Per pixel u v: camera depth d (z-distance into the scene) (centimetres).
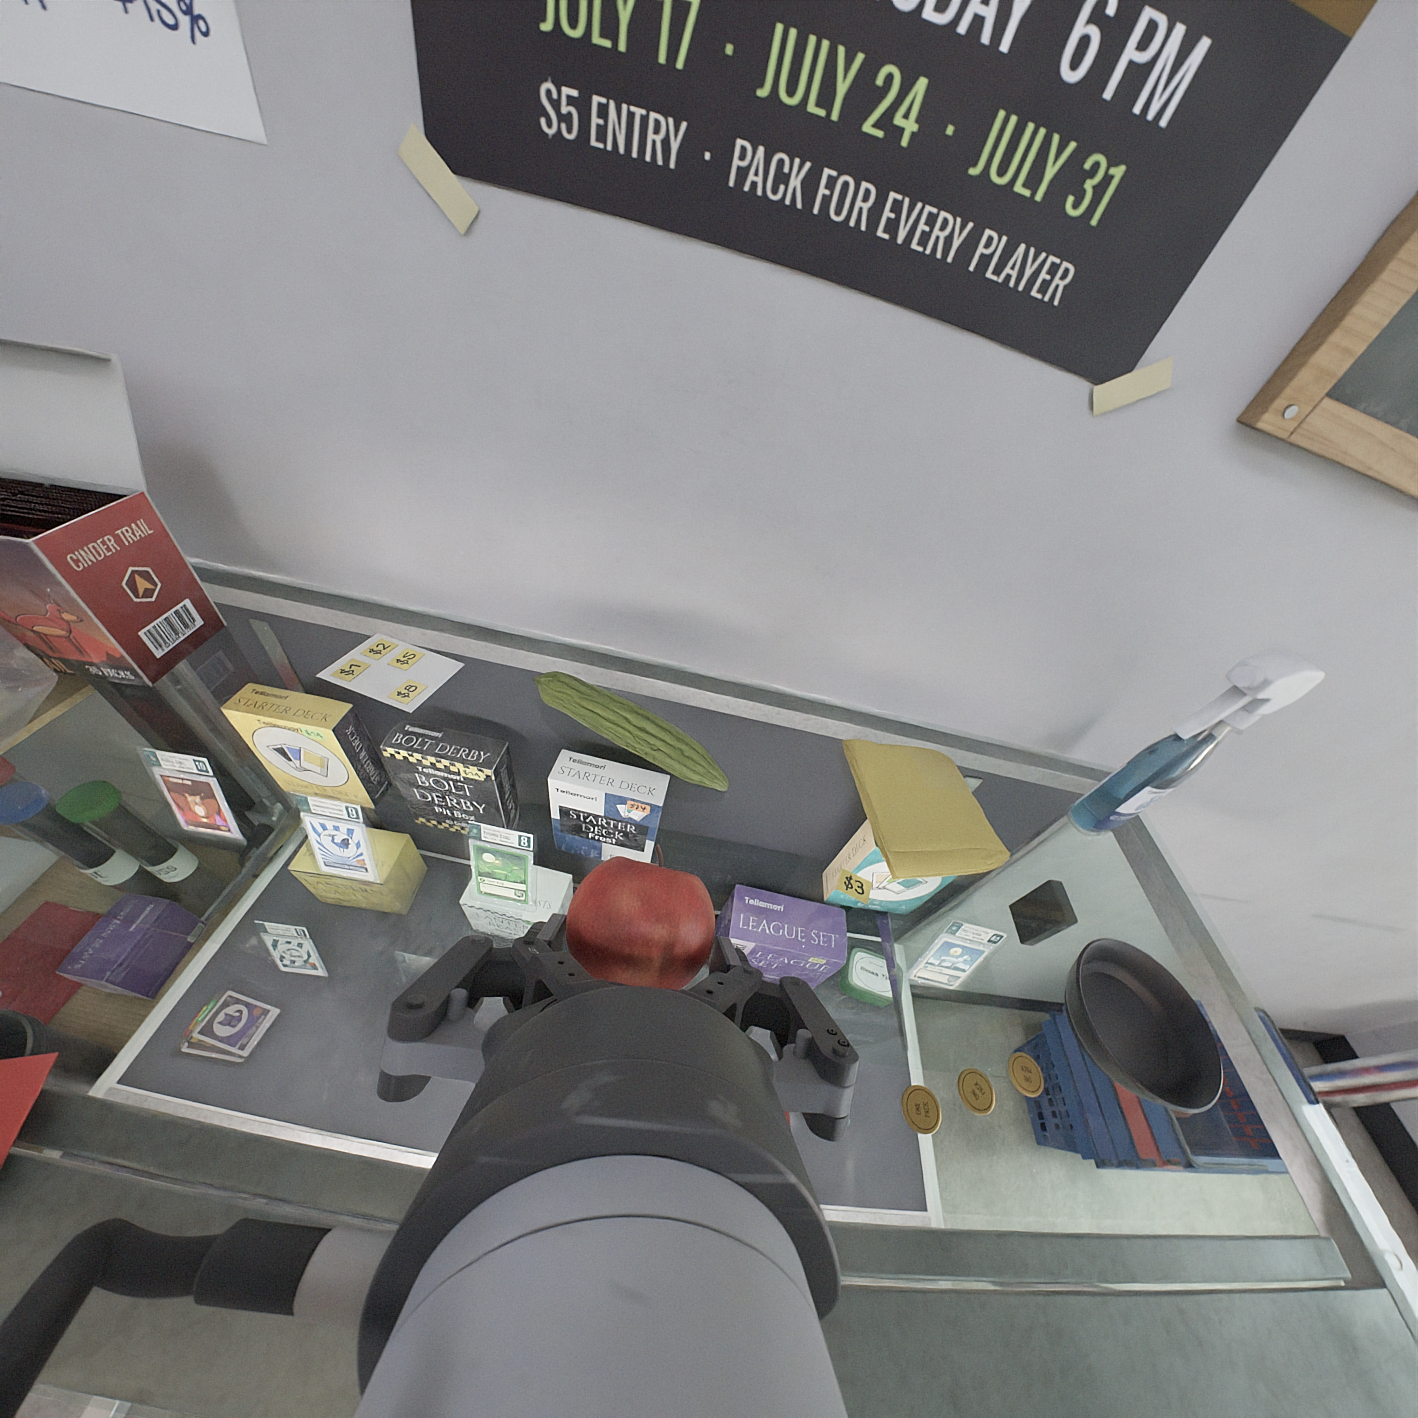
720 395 31.6
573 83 21.4
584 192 24.4
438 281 28.0
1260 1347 20.7
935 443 32.3
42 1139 18.4
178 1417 55.3
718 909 87.4
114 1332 14.7
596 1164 6.3
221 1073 56.0
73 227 26.4
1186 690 44.7
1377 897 69.5
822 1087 13.0
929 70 20.0
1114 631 41.1
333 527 41.3
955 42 19.2
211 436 35.9
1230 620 38.8
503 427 34.2
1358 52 17.5
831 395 30.9
